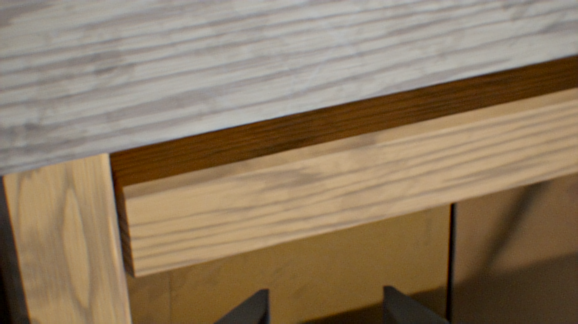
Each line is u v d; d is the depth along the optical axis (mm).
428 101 469
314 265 583
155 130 390
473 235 607
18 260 424
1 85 365
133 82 379
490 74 484
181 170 436
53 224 421
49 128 377
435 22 404
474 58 417
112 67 374
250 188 443
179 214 438
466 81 480
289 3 384
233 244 452
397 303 222
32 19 358
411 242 596
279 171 443
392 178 461
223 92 391
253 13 381
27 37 361
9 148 376
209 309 576
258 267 573
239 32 383
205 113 393
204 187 436
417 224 592
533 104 468
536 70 486
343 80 404
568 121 476
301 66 396
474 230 606
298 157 444
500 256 620
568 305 654
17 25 358
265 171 441
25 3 355
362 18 395
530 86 475
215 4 375
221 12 377
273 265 576
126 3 366
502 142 470
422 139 457
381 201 465
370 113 463
